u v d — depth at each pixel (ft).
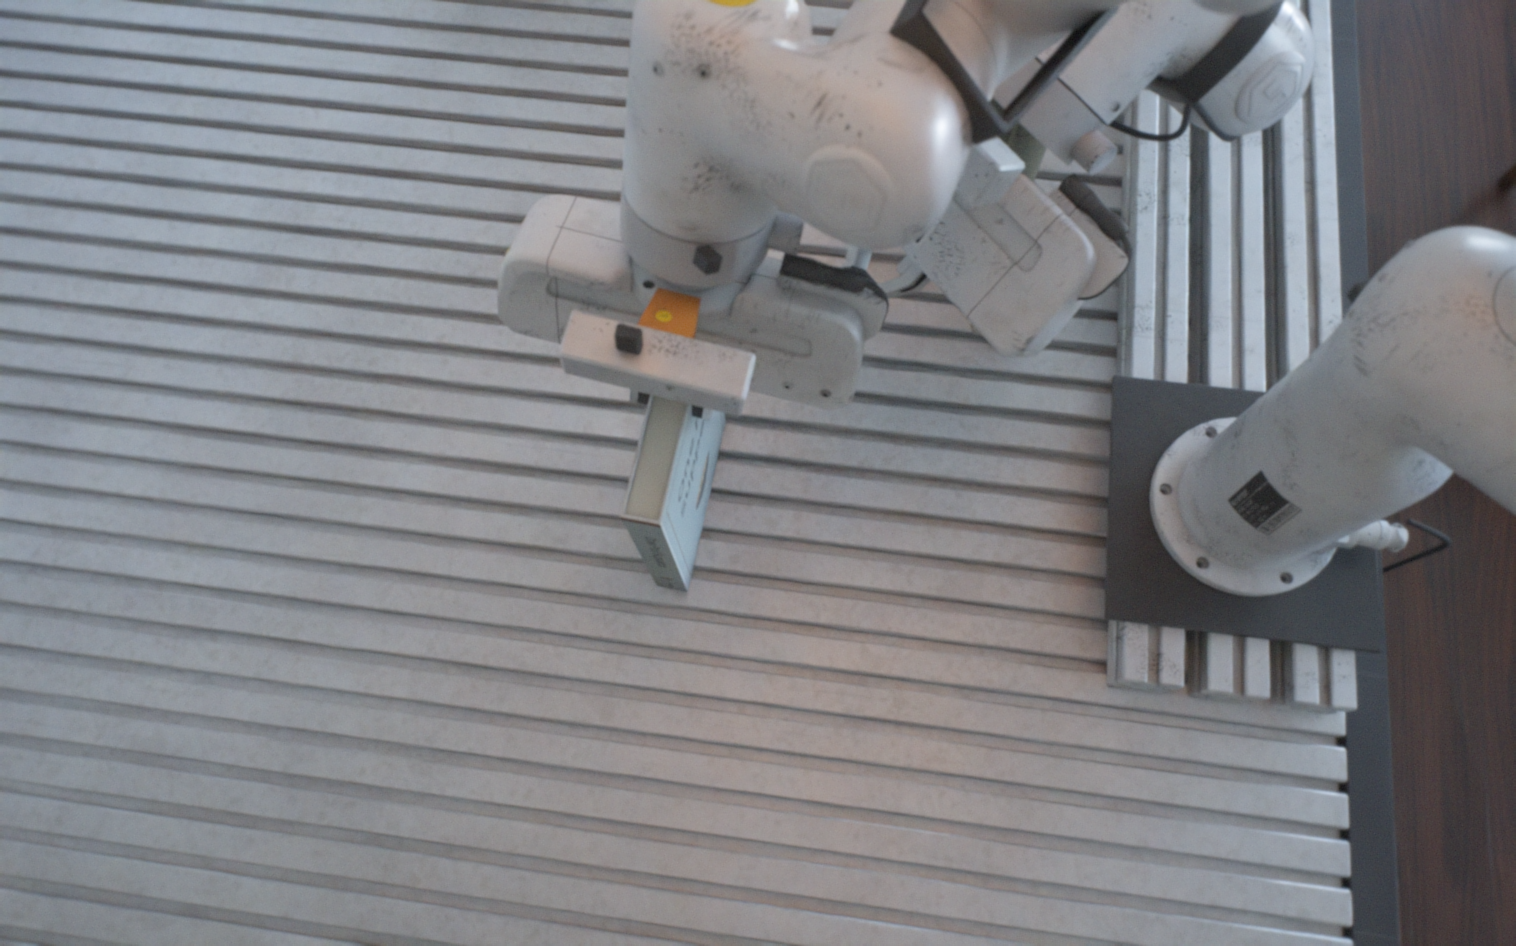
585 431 2.729
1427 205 5.416
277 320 2.856
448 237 2.918
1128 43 1.770
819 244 2.875
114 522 2.693
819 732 2.476
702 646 2.547
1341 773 2.411
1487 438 1.529
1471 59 5.679
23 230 2.985
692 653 2.582
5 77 3.136
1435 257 1.545
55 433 2.774
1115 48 1.774
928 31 1.362
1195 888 2.346
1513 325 1.478
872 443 2.693
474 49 3.111
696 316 1.739
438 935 2.366
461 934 2.365
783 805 2.466
